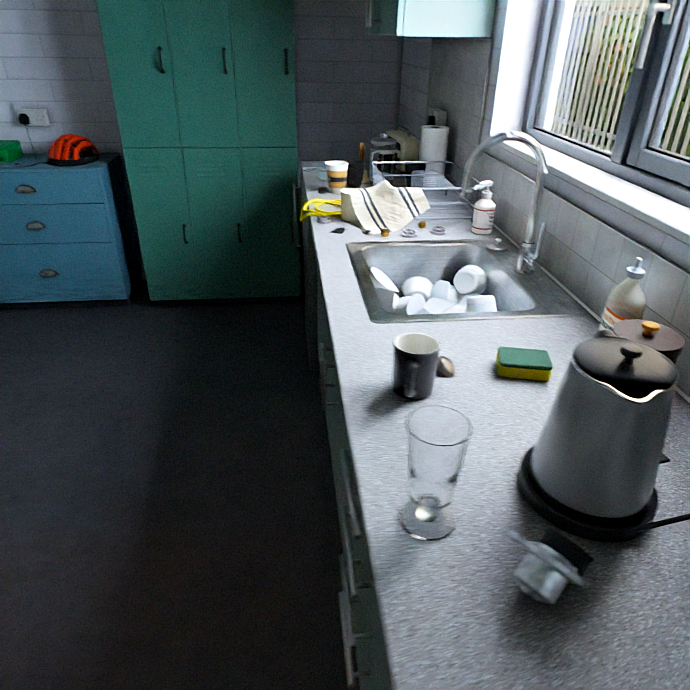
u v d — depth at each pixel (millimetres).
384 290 1568
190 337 3000
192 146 2853
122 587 1655
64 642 1504
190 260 3157
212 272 3208
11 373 2660
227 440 2254
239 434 2289
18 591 1637
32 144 3180
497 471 808
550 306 1297
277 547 1792
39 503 1940
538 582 594
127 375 2662
